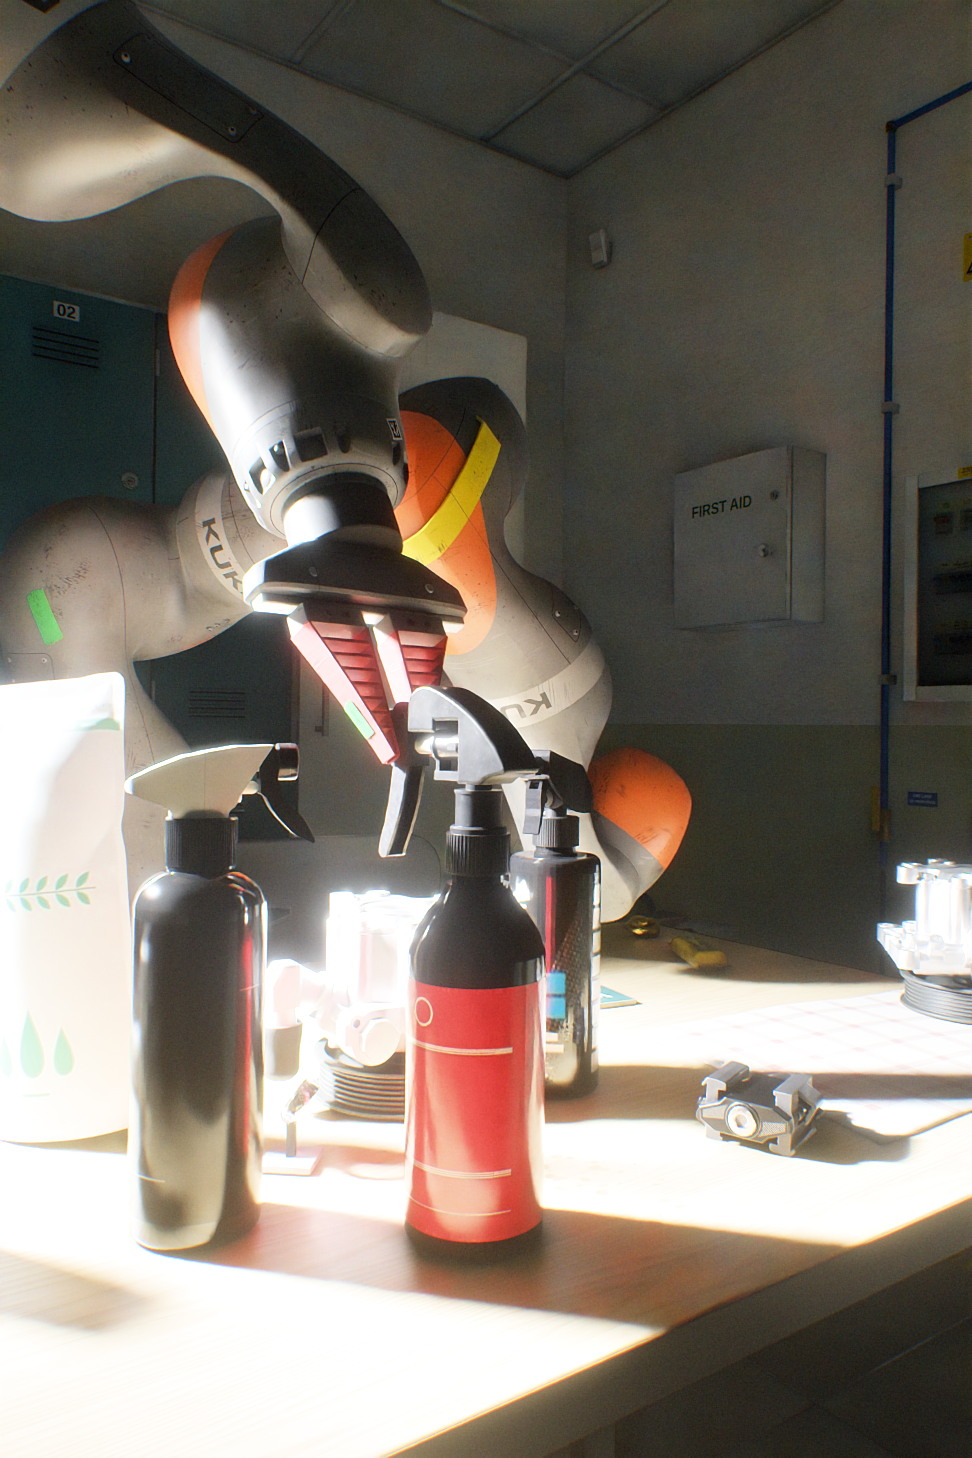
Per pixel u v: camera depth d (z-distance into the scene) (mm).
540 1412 398
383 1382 401
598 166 3198
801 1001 975
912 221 2340
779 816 2610
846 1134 654
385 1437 371
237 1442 367
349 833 2336
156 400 2073
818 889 2514
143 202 2554
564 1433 405
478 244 3123
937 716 2274
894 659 2359
